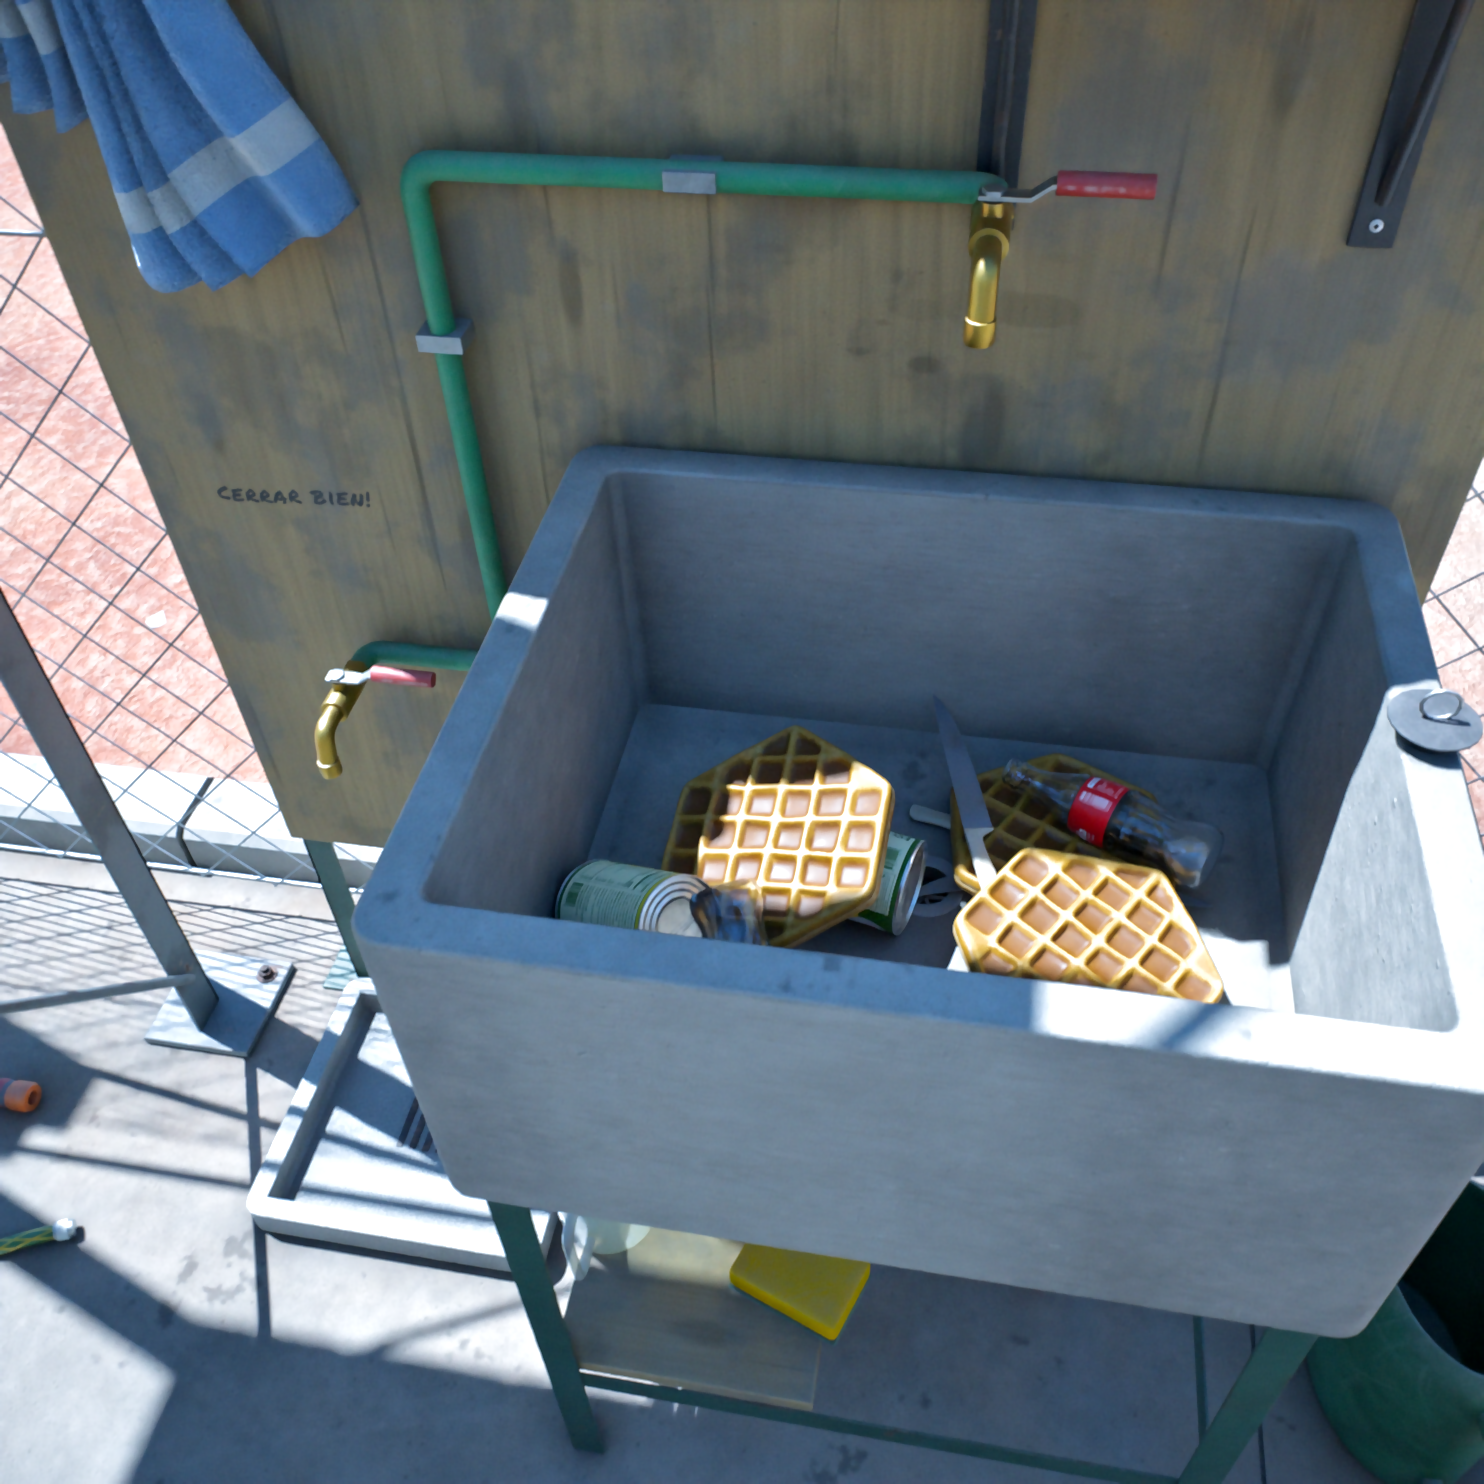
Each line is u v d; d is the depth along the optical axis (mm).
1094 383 982
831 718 1202
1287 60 813
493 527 1151
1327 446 983
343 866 1857
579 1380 1222
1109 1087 710
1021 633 1099
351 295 1041
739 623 1145
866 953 1043
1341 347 930
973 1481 1329
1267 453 996
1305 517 985
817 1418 1190
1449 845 764
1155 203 886
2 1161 1608
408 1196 1546
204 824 1881
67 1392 1417
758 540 1083
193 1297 1484
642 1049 767
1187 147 858
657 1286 1254
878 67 858
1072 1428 1360
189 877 1909
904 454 1052
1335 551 994
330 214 940
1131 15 812
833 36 850
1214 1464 1093
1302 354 939
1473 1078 661
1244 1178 748
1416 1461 1257
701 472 1052
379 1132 1605
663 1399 1226
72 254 1060
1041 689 1136
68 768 1400
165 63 892
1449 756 813
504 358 1056
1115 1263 844
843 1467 1342
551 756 983
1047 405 1001
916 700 1169
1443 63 764
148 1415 1398
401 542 1208
